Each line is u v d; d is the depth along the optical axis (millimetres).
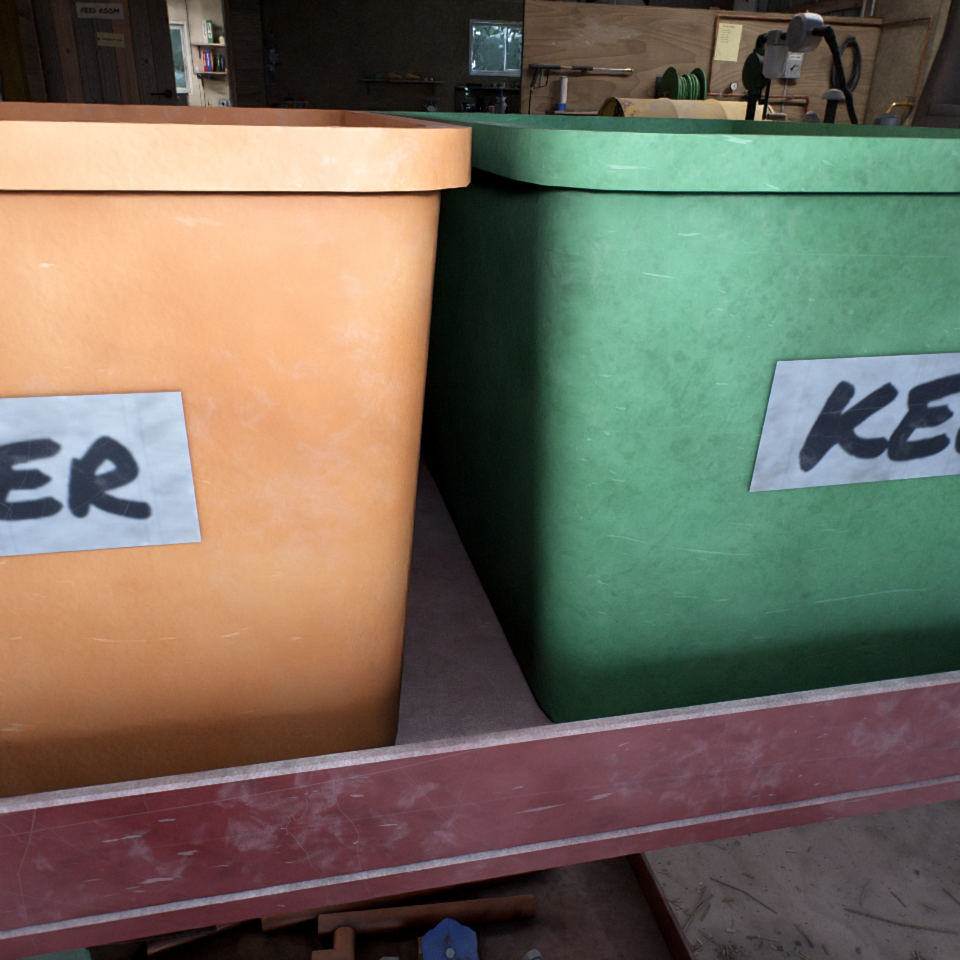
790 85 6909
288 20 12382
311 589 223
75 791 204
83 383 186
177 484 200
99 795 203
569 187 201
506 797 232
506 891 907
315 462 206
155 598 215
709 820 255
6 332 178
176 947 827
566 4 6299
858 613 280
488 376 299
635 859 924
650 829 251
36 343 180
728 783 249
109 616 214
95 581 209
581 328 215
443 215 339
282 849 222
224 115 519
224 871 221
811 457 243
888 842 1234
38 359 181
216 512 207
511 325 258
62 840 206
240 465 202
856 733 253
